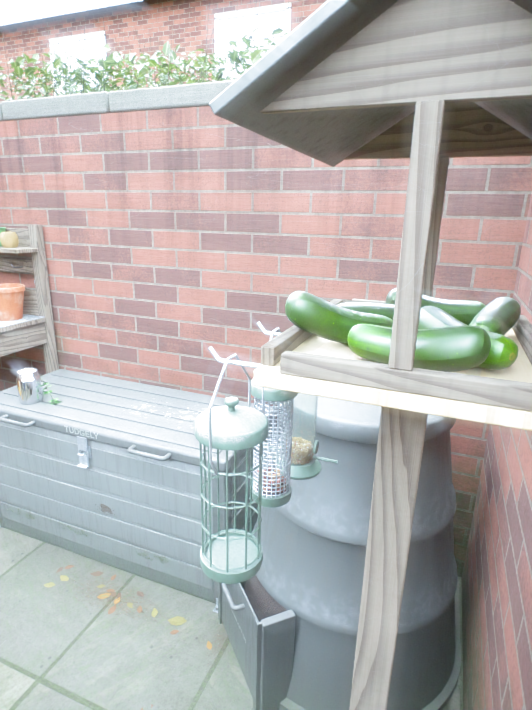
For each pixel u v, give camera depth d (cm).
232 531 65.8
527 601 79.3
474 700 114.9
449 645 132.6
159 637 149.8
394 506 64.5
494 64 34.5
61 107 188.0
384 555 67.2
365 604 70.7
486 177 139.7
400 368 42.8
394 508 64.5
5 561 180.5
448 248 148.9
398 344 42.3
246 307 181.6
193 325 193.1
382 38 36.7
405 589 117.2
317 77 39.3
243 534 65.2
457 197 144.0
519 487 98.2
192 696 131.5
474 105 65.3
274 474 74.2
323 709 123.1
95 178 191.7
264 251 172.6
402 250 40.0
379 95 37.9
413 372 42.5
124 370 213.8
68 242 206.0
